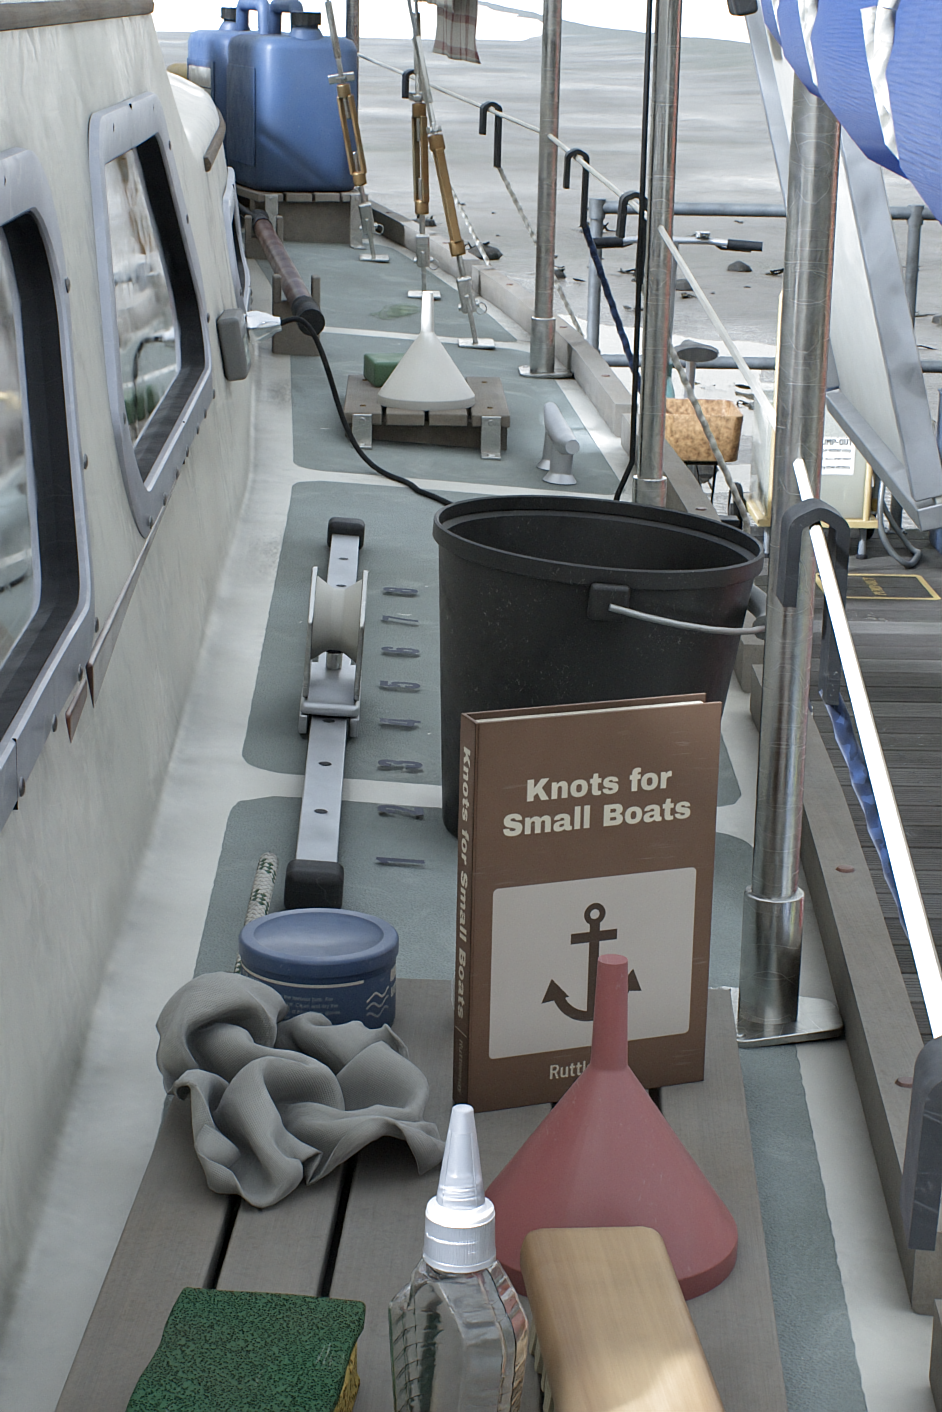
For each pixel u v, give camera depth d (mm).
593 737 1196
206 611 2171
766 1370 1001
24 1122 1185
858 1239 1221
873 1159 1306
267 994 1239
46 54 1690
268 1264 1075
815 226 1339
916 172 492
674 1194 1062
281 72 4520
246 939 1307
